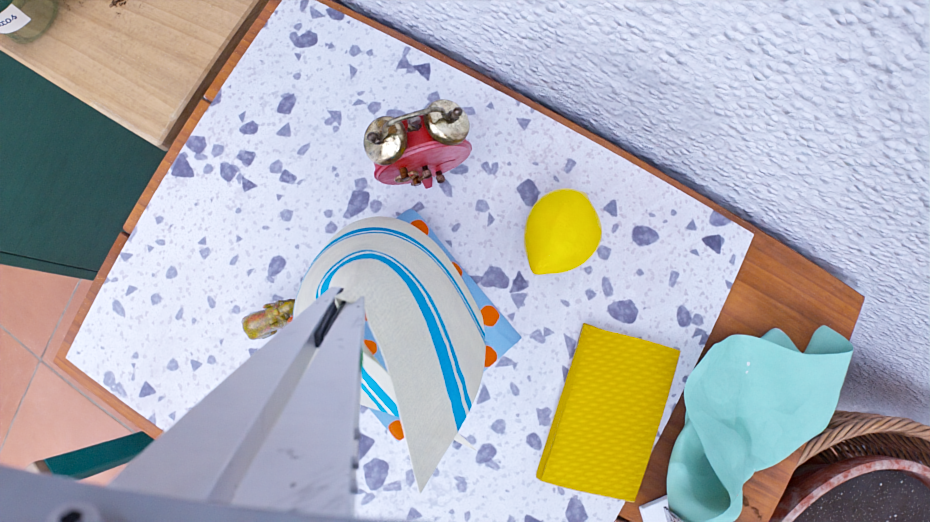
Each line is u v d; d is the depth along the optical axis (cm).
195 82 47.8
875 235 37.3
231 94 45.1
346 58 45.7
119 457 53.7
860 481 51.5
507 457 41.3
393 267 21.8
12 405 113.3
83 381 41.5
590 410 40.7
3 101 58.0
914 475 52.2
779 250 44.3
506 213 44.0
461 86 45.5
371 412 41.6
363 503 40.5
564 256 38.5
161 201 43.6
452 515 40.5
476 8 39.8
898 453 62.9
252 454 10.9
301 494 9.0
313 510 8.7
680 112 38.4
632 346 41.5
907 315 45.4
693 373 39.4
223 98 45.0
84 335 41.8
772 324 43.4
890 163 29.5
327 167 44.3
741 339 41.8
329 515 5.5
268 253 43.2
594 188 44.4
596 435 40.4
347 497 9.0
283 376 12.8
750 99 32.5
